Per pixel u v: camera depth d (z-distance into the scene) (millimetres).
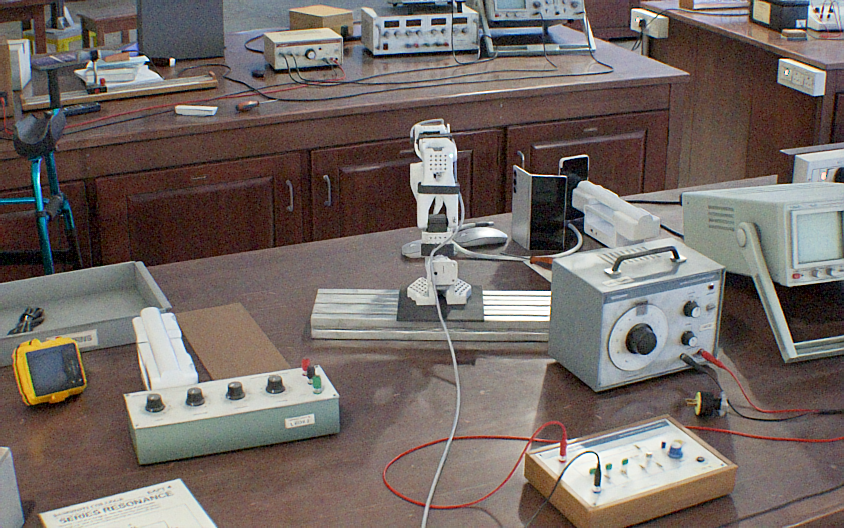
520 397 1903
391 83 3785
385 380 1955
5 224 3240
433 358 2029
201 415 1705
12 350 1975
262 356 2024
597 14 8491
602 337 1874
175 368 1780
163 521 1565
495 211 3867
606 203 2501
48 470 1678
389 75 3895
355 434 1795
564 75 3902
